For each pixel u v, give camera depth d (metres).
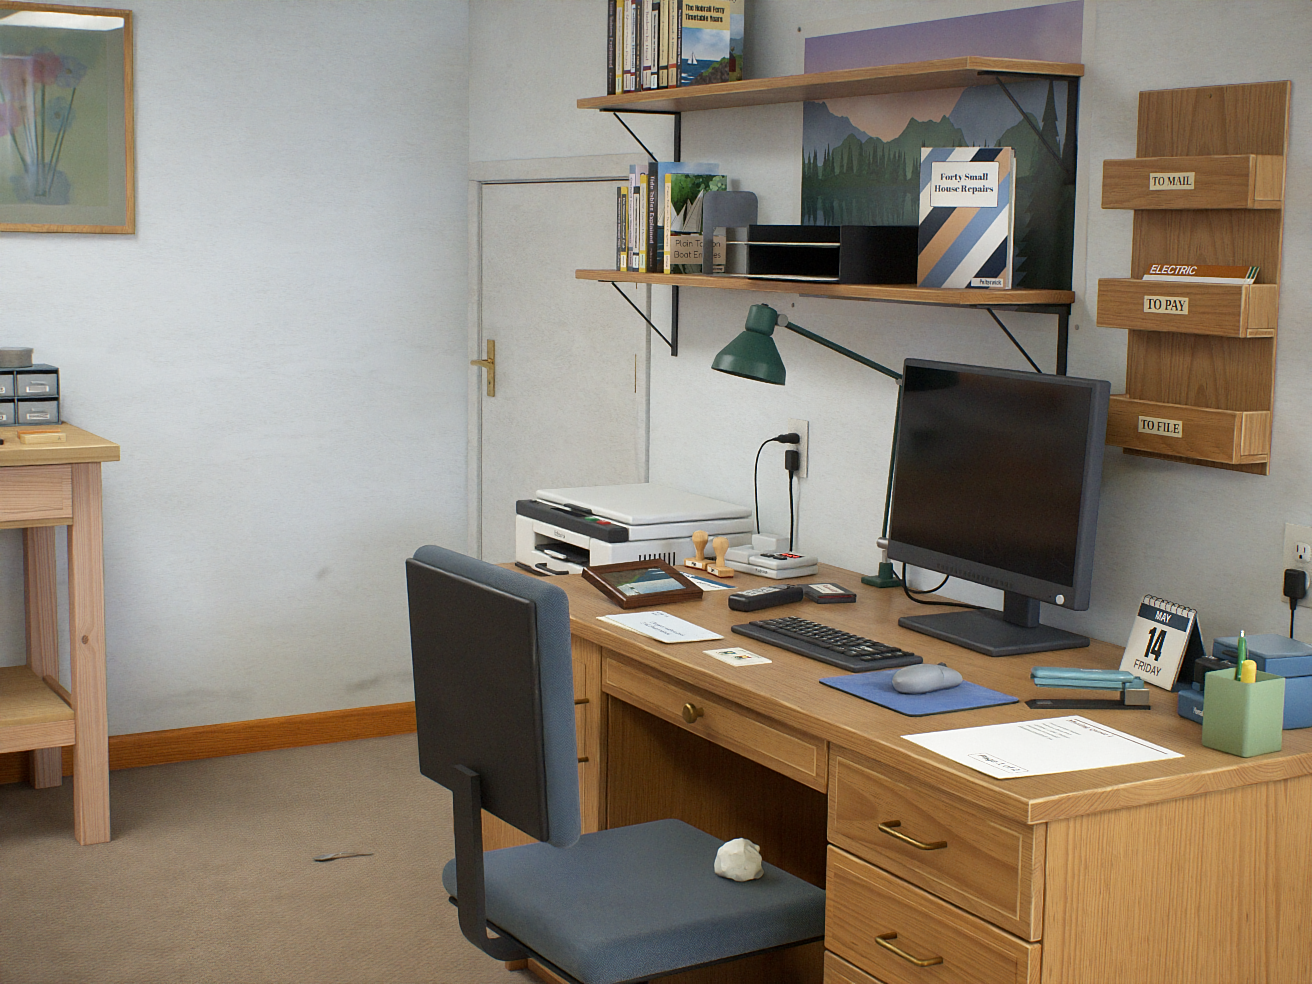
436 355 5.218
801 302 3.827
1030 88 3.199
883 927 2.517
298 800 4.674
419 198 5.139
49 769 4.746
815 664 2.891
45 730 4.271
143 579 4.903
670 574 3.420
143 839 4.365
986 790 2.282
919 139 3.467
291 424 5.043
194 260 4.867
